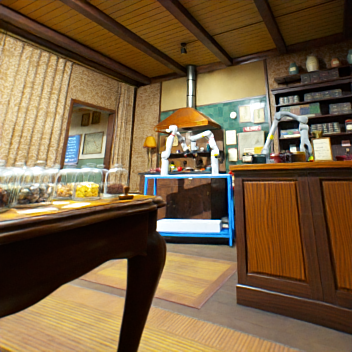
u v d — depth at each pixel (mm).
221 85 4529
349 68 3458
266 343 1251
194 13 3204
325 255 1471
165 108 5005
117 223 745
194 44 3973
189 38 3796
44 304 1692
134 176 4919
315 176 1605
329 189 1552
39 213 548
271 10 3127
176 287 1852
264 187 1740
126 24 3414
